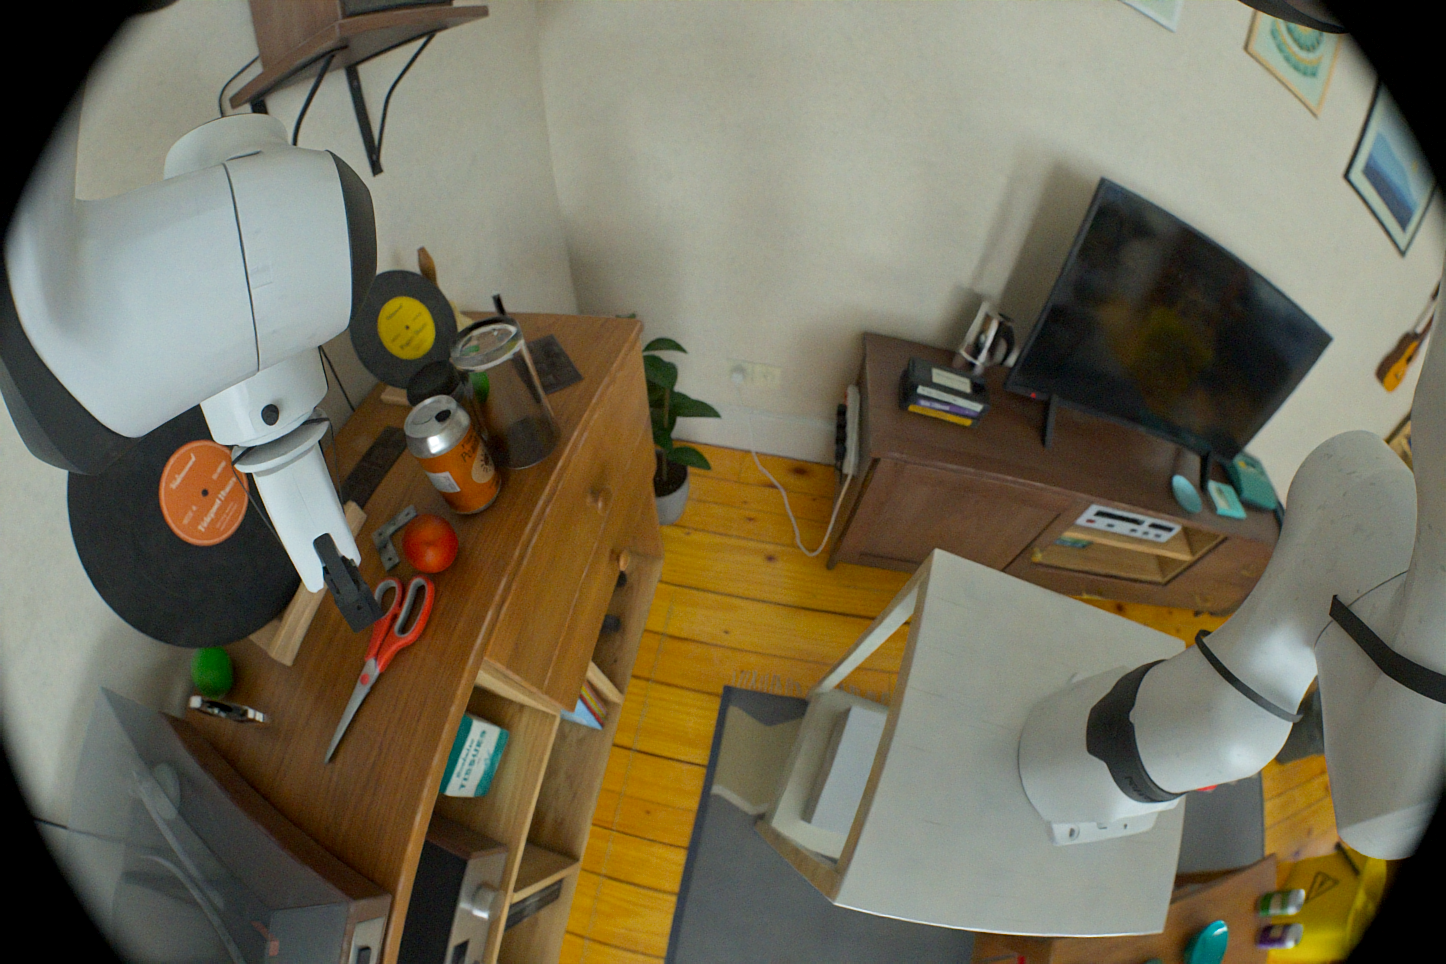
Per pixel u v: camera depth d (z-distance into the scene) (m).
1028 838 0.288
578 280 1.163
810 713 0.954
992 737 0.352
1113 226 0.552
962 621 0.425
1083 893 0.243
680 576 1.298
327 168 0.103
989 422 0.937
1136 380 0.778
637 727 1.038
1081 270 0.643
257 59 0.167
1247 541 0.780
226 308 0.085
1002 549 1.046
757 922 0.753
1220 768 0.146
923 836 0.301
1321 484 0.118
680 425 1.556
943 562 0.466
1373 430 0.621
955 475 0.864
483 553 0.408
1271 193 0.426
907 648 0.437
